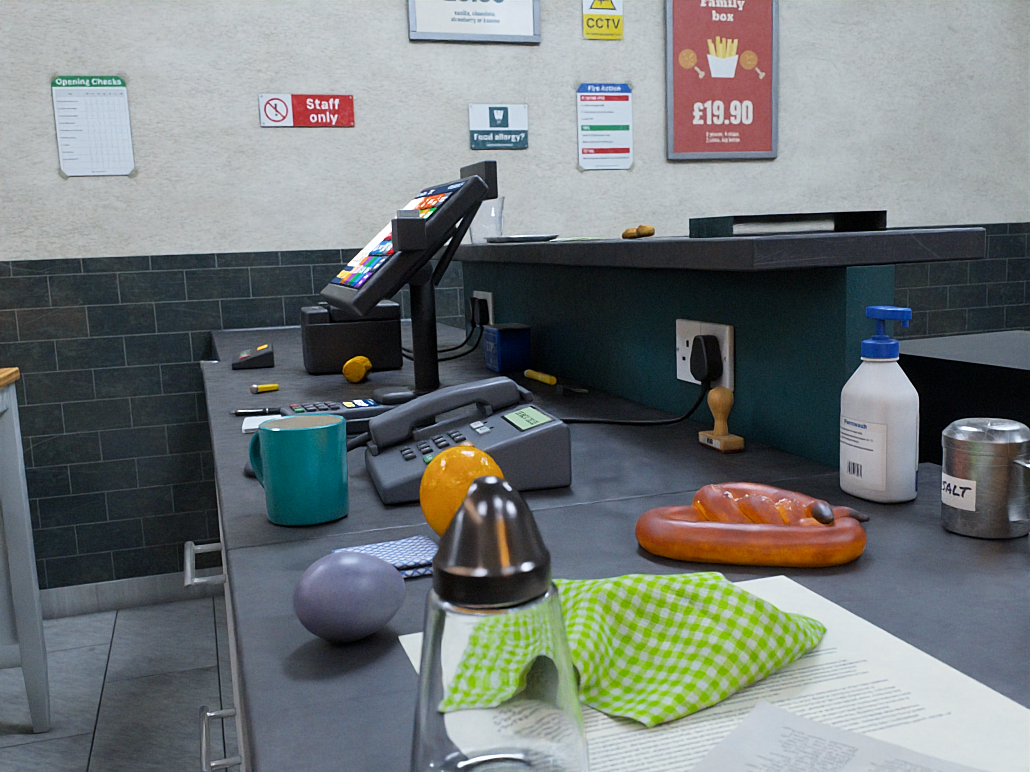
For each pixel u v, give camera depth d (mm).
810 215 1223
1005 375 1151
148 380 3250
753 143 3814
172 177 3191
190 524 3352
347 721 559
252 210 3281
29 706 2451
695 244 1130
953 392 1226
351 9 3296
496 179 1685
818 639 634
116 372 3216
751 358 1247
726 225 1143
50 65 3040
